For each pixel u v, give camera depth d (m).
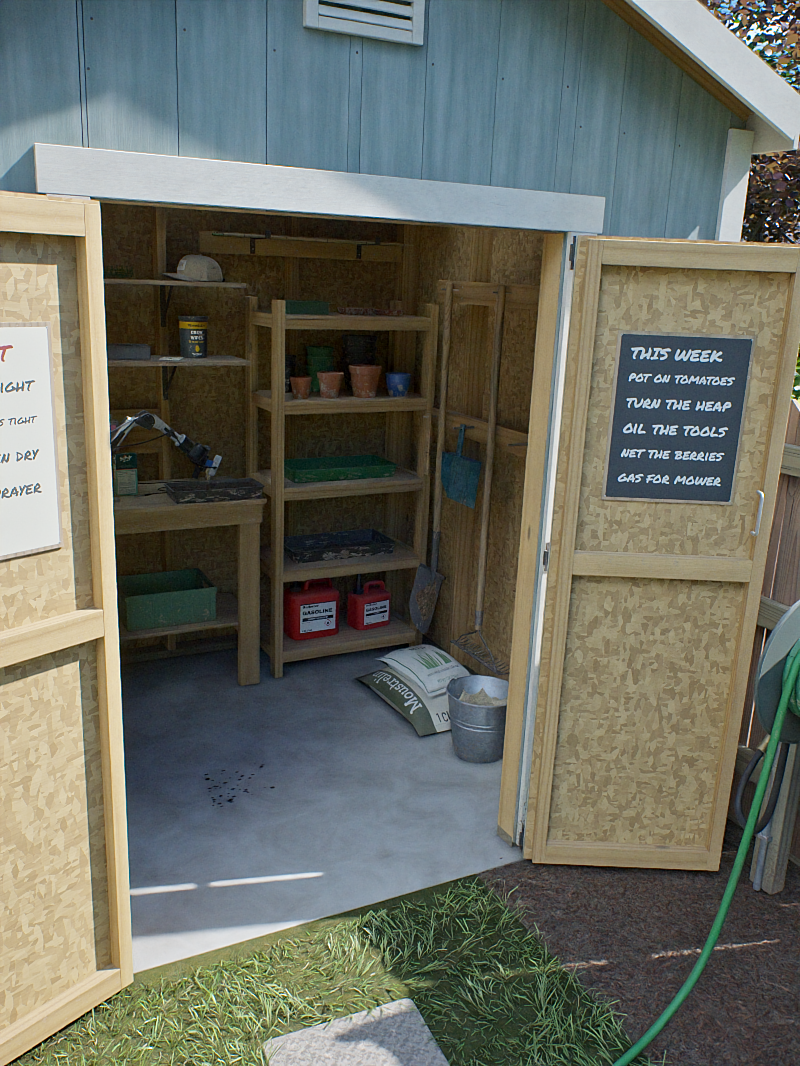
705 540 2.738
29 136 1.922
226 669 4.401
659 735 2.910
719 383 2.609
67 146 1.942
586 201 2.553
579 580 2.777
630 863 2.991
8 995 2.176
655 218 2.697
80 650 2.140
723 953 2.670
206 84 2.051
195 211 4.113
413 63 2.251
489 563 4.207
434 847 3.097
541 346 2.717
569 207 2.533
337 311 4.536
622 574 2.730
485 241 3.936
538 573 2.840
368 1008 2.412
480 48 2.319
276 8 2.077
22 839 2.120
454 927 2.726
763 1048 2.336
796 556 2.968
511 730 3.045
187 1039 2.287
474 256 3.932
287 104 2.141
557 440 2.718
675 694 2.872
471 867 3.000
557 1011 2.373
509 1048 2.305
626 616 2.805
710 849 2.973
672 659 2.841
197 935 2.643
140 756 3.591
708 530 2.730
